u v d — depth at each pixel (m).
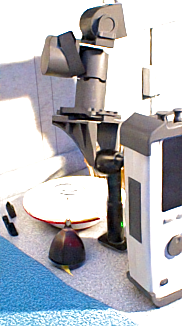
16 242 0.811
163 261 0.594
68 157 1.105
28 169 1.023
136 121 0.547
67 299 0.639
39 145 1.052
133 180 0.561
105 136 0.776
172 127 0.523
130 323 0.585
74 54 0.709
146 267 0.588
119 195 0.739
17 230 0.855
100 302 0.629
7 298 0.651
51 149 1.082
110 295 0.650
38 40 0.977
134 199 0.571
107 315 0.602
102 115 0.733
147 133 0.514
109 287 0.669
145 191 0.543
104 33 0.704
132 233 0.597
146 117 0.543
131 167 0.560
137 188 0.557
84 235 0.822
